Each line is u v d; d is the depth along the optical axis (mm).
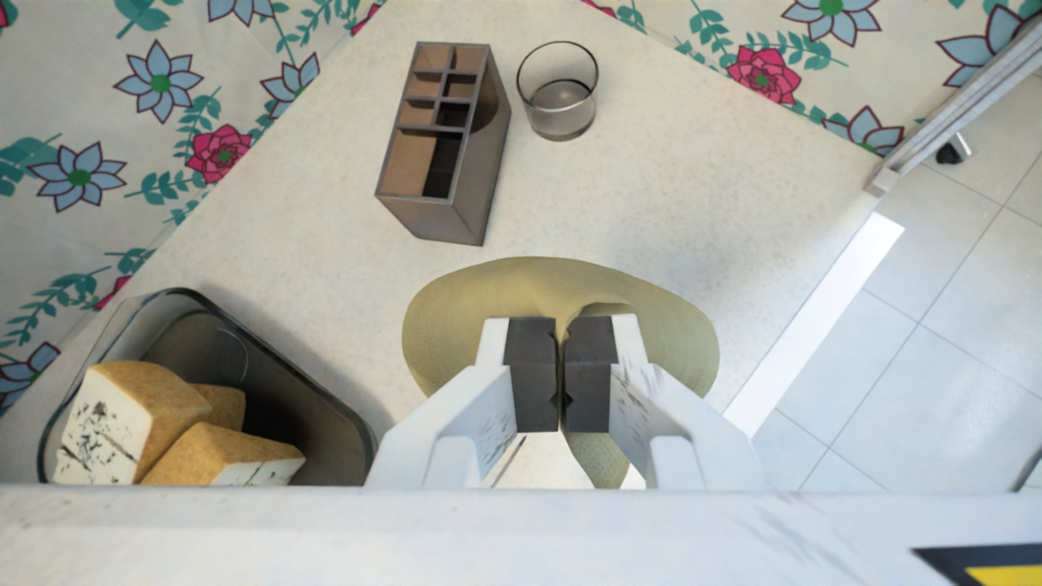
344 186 544
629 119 507
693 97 501
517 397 88
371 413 471
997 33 312
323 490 55
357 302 504
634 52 527
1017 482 1094
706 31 470
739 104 491
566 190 498
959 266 1229
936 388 1168
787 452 1185
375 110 564
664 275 459
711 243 459
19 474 518
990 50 322
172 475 362
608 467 105
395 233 518
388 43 586
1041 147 1270
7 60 373
